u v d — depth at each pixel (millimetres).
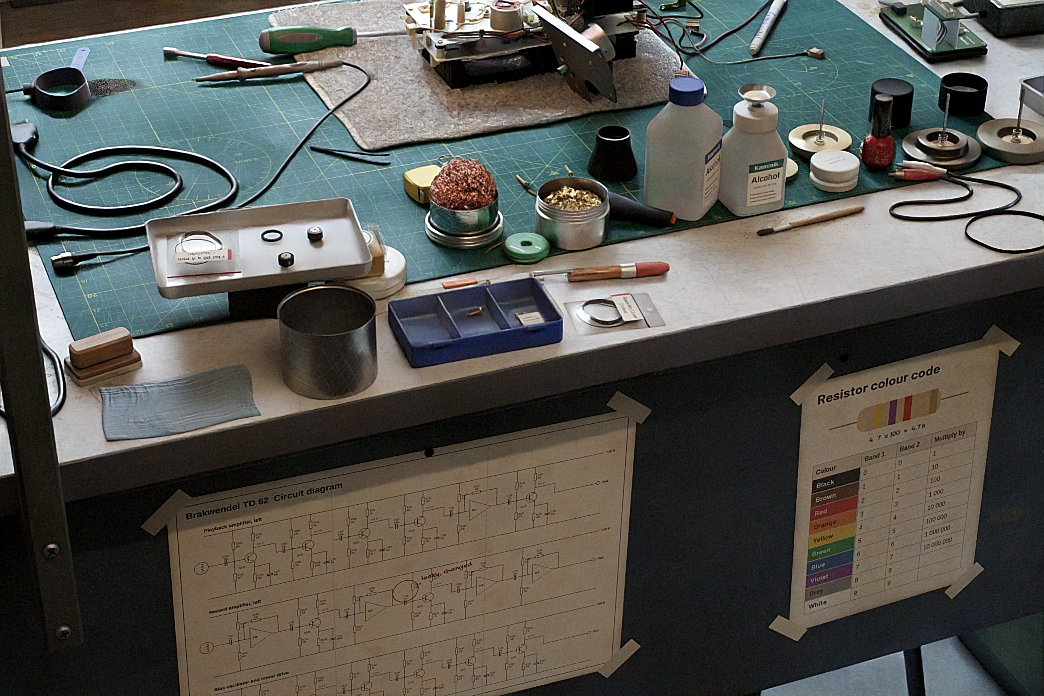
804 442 1896
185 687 1763
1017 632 2485
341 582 1769
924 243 1827
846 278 1775
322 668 1812
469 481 1766
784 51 2164
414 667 1853
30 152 1958
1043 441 2021
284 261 1677
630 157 1915
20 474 1489
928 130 1974
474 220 1796
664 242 1826
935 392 1928
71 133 1992
